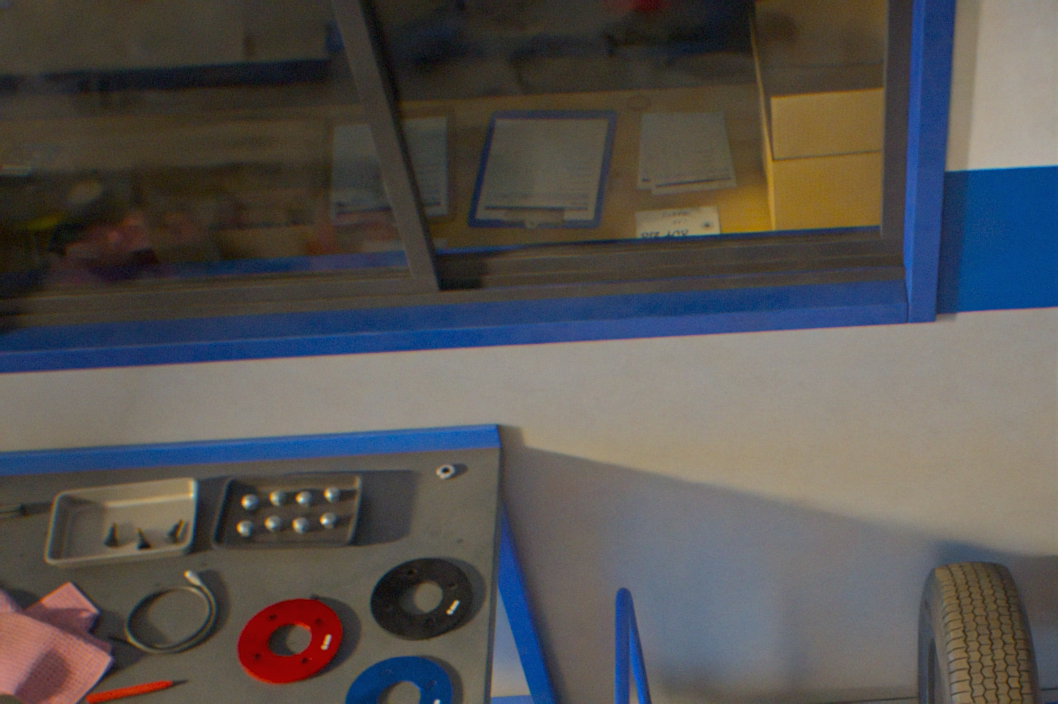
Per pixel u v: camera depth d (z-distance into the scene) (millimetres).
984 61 1922
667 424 2403
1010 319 2275
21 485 2362
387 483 2359
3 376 2228
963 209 2105
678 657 2912
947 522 2645
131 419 2315
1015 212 2116
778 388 2357
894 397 2390
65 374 2233
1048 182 2079
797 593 2777
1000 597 2455
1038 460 2532
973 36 1892
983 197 2091
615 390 2336
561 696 2991
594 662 2907
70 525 2315
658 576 2710
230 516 2310
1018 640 2402
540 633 2821
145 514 2326
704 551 2662
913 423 2440
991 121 1994
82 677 2158
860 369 2337
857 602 2812
